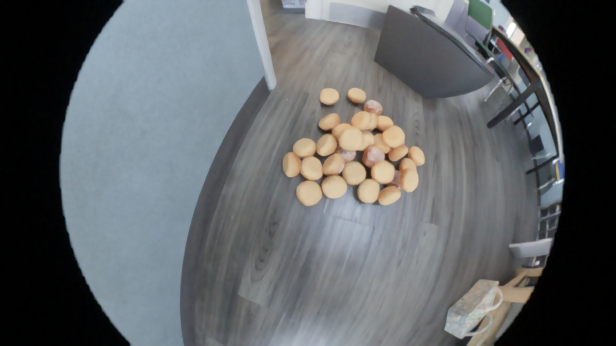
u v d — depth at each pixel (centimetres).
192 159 33.3
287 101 60.5
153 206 22.0
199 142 34.3
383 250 43.8
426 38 35.7
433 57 40.4
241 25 28.3
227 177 50.9
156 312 13.9
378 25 81.0
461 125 60.2
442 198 48.5
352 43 77.1
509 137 63.1
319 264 42.9
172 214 28.5
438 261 40.9
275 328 34.5
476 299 22.0
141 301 10.5
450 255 41.0
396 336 30.8
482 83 29.4
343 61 69.7
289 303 38.4
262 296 38.9
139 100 13.4
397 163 52.7
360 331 33.7
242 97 46.3
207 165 40.2
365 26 85.9
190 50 19.3
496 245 37.8
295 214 47.6
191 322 28.9
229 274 40.7
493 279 29.8
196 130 31.9
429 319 31.6
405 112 60.1
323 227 46.4
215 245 43.7
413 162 48.6
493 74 21.8
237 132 50.5
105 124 7.2
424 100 63.4
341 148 49.3
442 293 35.6
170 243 27.5
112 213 10.1
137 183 17.1
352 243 44.8
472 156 54.5
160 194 24.1
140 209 18.1
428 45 37.7
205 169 39.7
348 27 86.4
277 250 44.1
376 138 50.7
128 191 14.8
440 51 35.2
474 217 45.0
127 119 12.0
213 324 32.2
